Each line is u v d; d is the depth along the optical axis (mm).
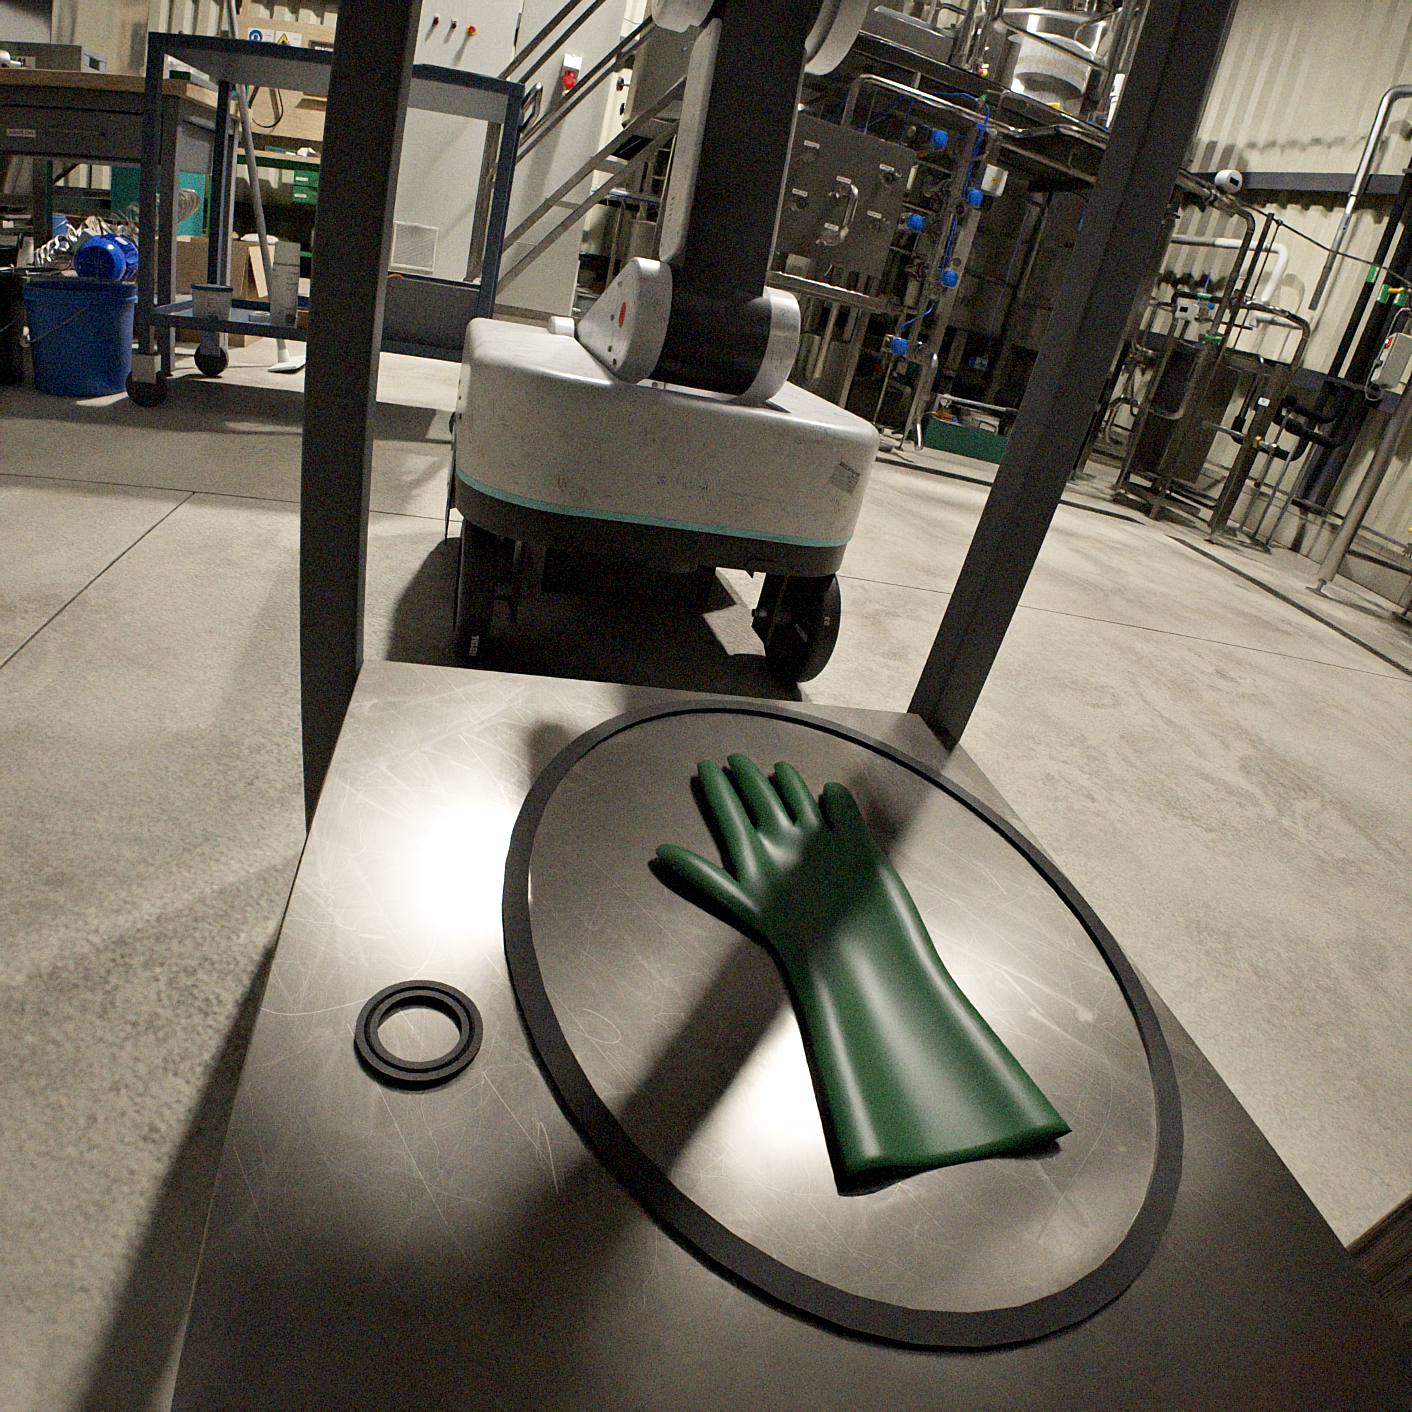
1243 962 812
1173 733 1351
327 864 397
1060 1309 265
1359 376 4002
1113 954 462
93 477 1319
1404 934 927
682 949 404
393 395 2374
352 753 482
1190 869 962
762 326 875
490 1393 214
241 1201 245
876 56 2920
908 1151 319
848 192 2893
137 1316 340
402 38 376
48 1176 385
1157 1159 334
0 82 1577
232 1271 224
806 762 591
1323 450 4248
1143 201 489
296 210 5854
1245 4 4686
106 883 582
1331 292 4259
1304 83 4331
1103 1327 264
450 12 3801
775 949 417
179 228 3896
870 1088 342
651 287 833
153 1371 320
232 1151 260
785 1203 293
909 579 1786
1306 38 4230
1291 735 1500
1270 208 4661
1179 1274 286
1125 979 444
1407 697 2058
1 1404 281
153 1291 354
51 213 3200
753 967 403
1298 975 809
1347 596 3467
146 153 1499
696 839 485
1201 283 5284
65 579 980
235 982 541
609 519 893
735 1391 229
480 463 878
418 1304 232
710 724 610
